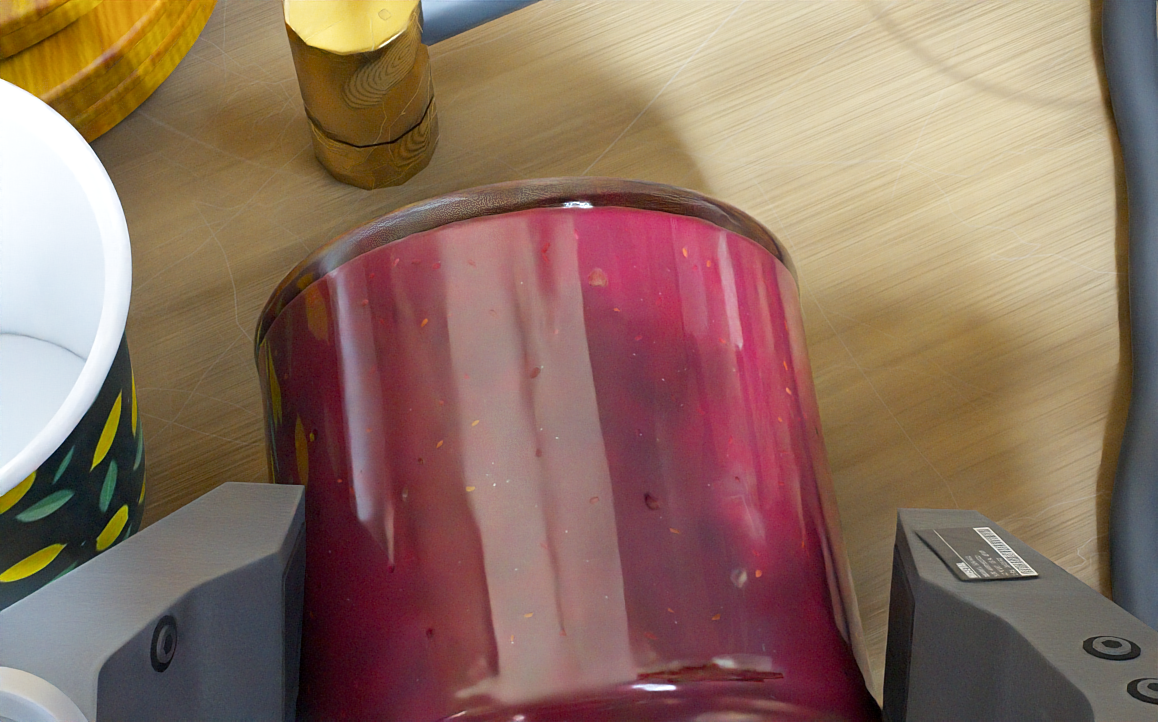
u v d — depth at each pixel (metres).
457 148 0.340
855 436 0.319
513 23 0.349
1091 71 0.344
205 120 0.342
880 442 0.319
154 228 0.335
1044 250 0.331
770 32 0.348
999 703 0.228
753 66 0.345
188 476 0.318
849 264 0.331
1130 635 0.223
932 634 0.236
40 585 0.289
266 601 0.237
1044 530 0.313
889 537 0.313
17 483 0.251
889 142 0.339
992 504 0.315
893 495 0.315
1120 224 0.333
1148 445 0.310
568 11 0.350
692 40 0.347
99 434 0.272
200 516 0.246
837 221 0.334
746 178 0.337
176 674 0.225
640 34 0.348
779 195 0.336
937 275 0.330
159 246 0.333
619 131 0.341
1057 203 0.335
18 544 0.272
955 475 0.317
